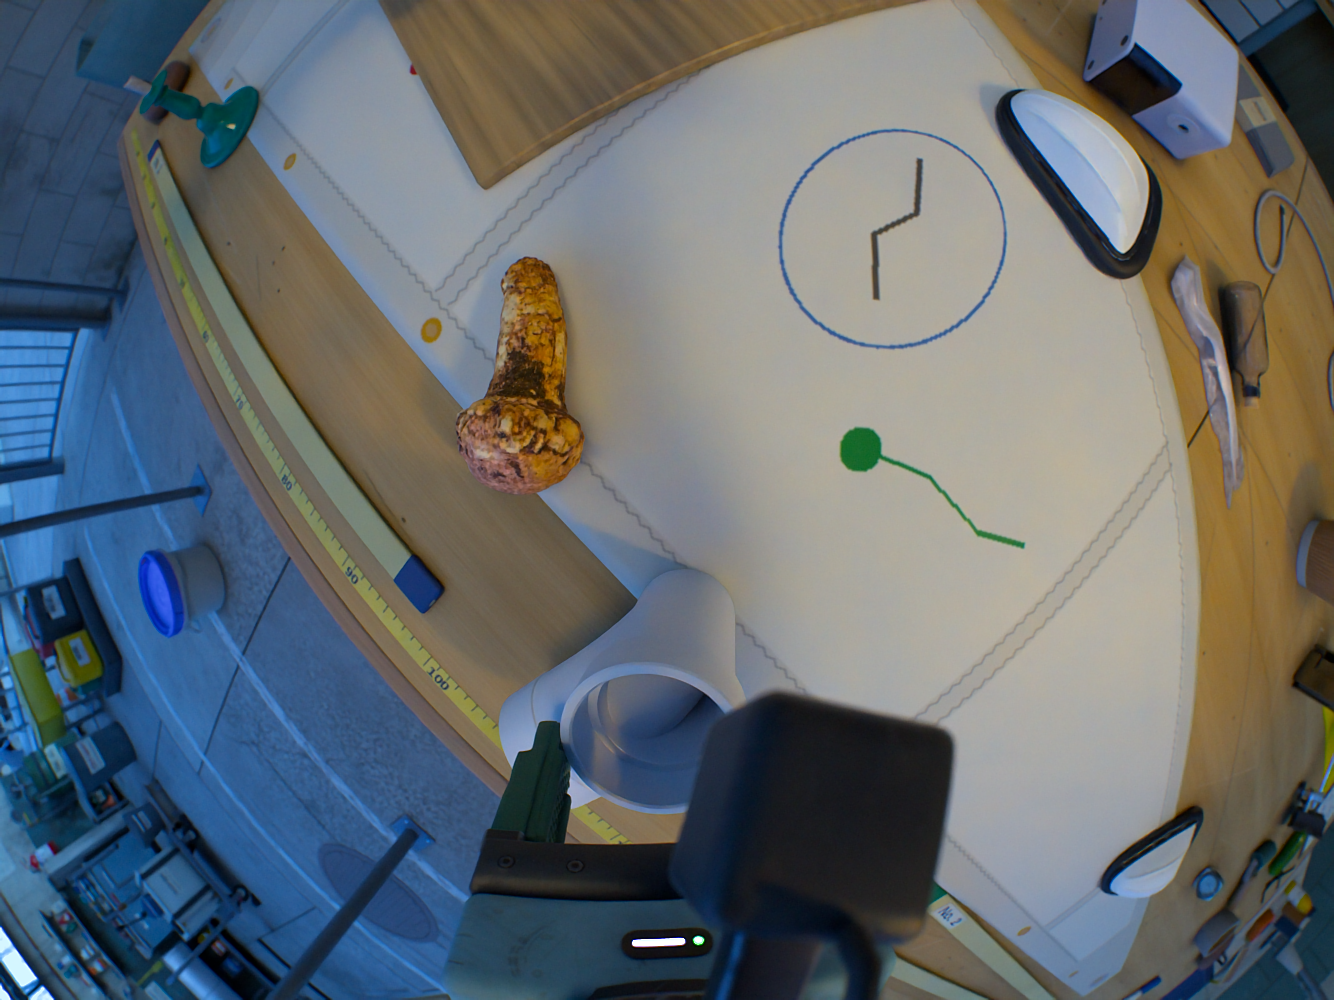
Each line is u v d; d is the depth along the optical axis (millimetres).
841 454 281
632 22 239
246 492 1292
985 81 223
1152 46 123
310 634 1328
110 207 1007
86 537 1600
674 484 297
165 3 387
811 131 252
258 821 1620
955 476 273
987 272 251
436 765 1329
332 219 300
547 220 282
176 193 314
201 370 342
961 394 266
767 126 255
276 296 317
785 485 288
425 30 253
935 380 267
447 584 328
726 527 296
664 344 285
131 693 1718
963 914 314
